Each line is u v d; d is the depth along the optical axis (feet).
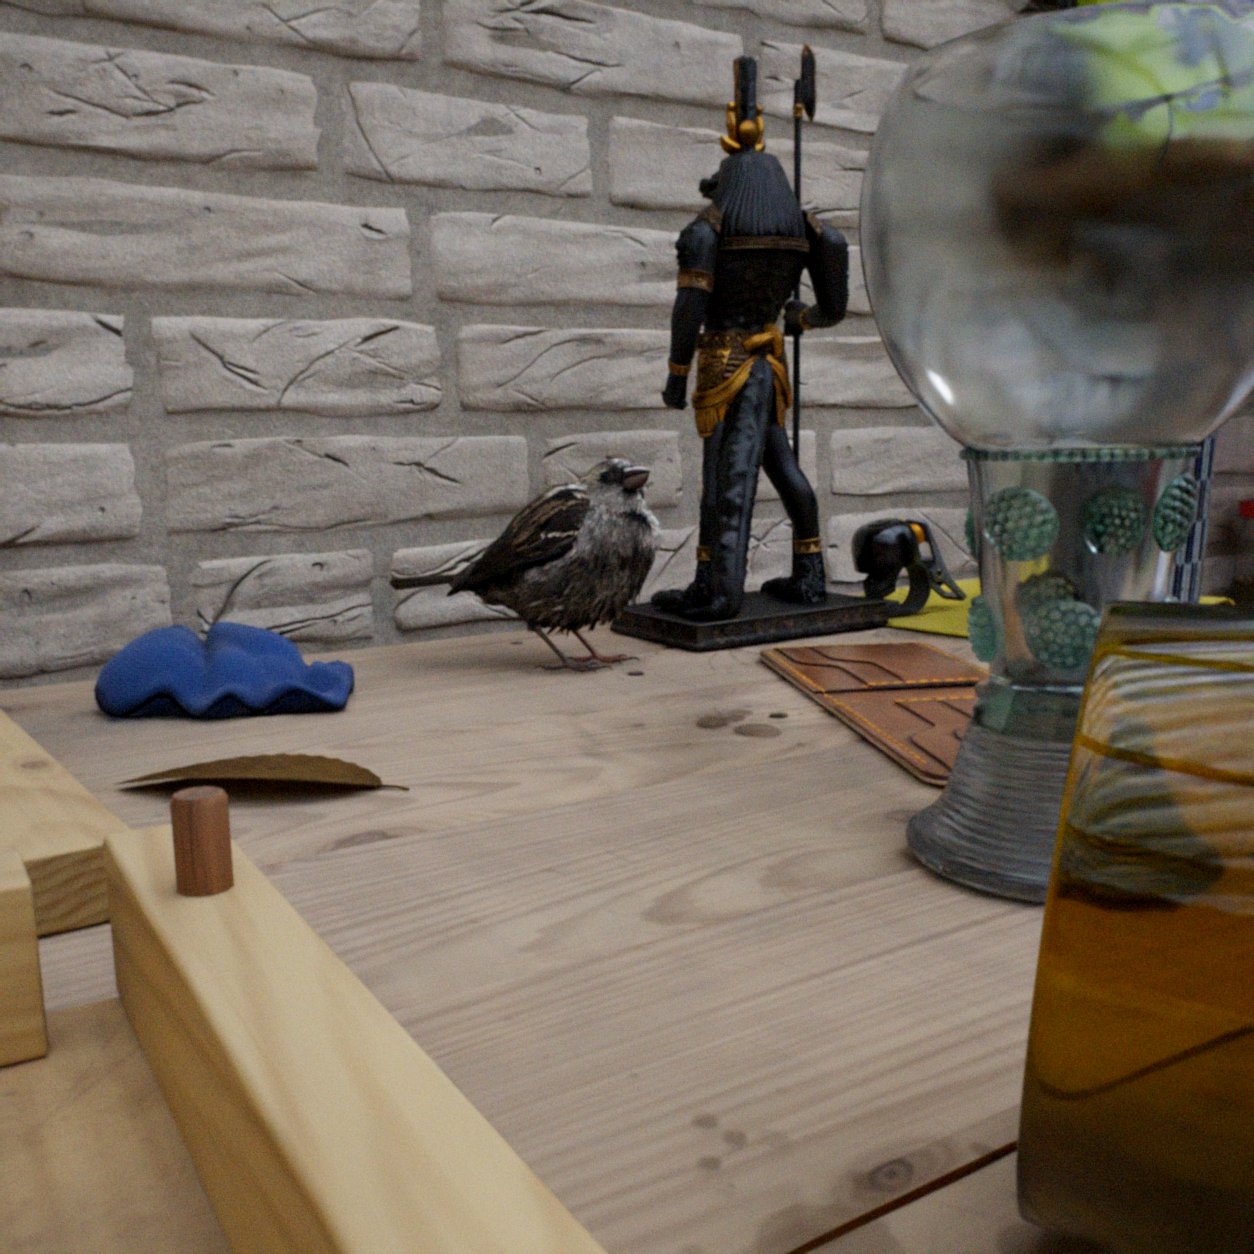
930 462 3.056
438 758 1.327
